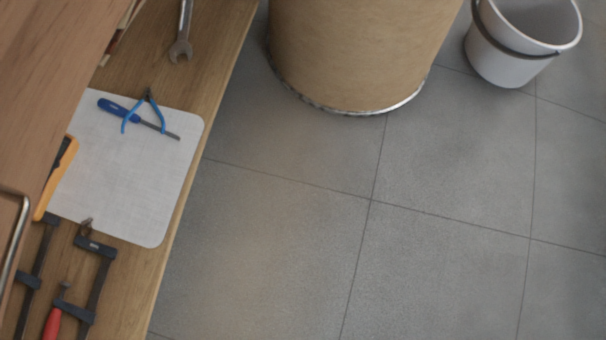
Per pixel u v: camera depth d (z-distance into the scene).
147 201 0.788
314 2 0.776
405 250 0.988
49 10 0.203
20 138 0.210
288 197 1.017
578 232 1.020
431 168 1.058
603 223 1.032
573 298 0.961
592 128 1.130
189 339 0.900
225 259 0.963
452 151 1.076
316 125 1.080
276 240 0.983
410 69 0.943
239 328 0.914
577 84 1.179
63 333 0.699
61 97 0.241
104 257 0.742
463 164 1.066
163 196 0.792
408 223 1.010
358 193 1.028
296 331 0.918
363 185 1.035
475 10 1.031
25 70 0.199
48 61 0.217
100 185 0.793
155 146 0.824
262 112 1.085
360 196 1.026
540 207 1.039
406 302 0.949
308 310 0.935
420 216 1.017
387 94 1.018
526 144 1.096
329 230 0.996
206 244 0.972
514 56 0.963
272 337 0.912
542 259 0.993
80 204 0.778
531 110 1.133
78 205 0.777
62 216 0.768
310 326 0.923
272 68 1.122
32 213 0.236
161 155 0.818
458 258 0.987
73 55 0.241
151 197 0.791
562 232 1.019
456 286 0.965
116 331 0.709
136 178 0.801
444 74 1.152
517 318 0.942
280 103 1.095
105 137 0.825
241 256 0.967
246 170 1.033
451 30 1.206
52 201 0.776
